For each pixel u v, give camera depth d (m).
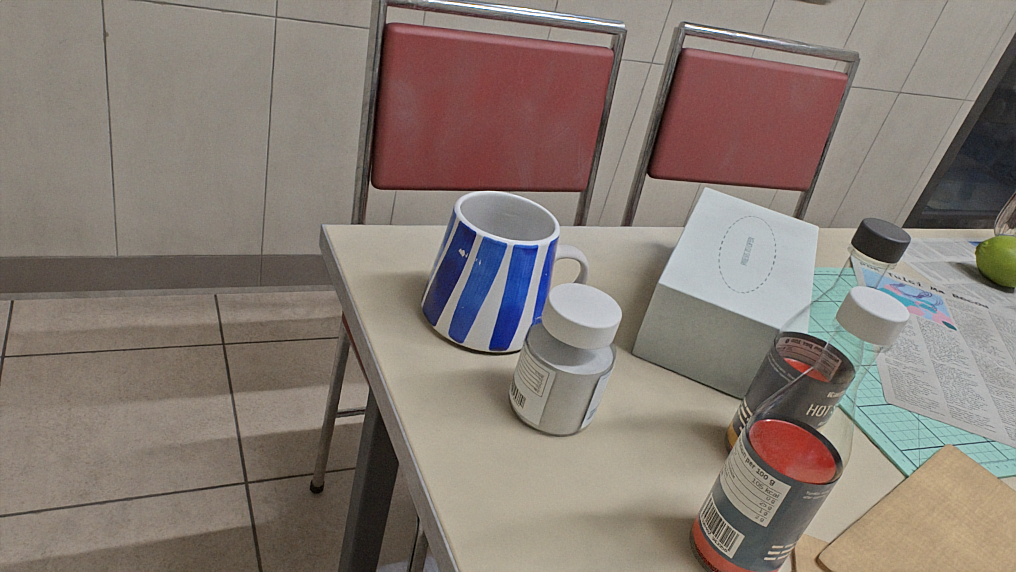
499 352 0.586
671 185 2.148
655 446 0.536
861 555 0.482
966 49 2.274
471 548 0.428
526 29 1.708
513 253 0.540
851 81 1.357
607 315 0.489
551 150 1.127
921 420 0.636
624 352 0.625
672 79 1.242
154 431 1.412
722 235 0.680
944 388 0.687
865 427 0.609
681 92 1.246
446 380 0.544
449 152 1.056
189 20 1.442
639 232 0.822
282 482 1.381
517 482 0.478
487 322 0.563
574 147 1.142
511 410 0.533
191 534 1.252
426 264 0.668
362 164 1.021
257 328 1.723
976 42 2.273
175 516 1.273
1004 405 0.686
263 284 1.837
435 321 0.580
